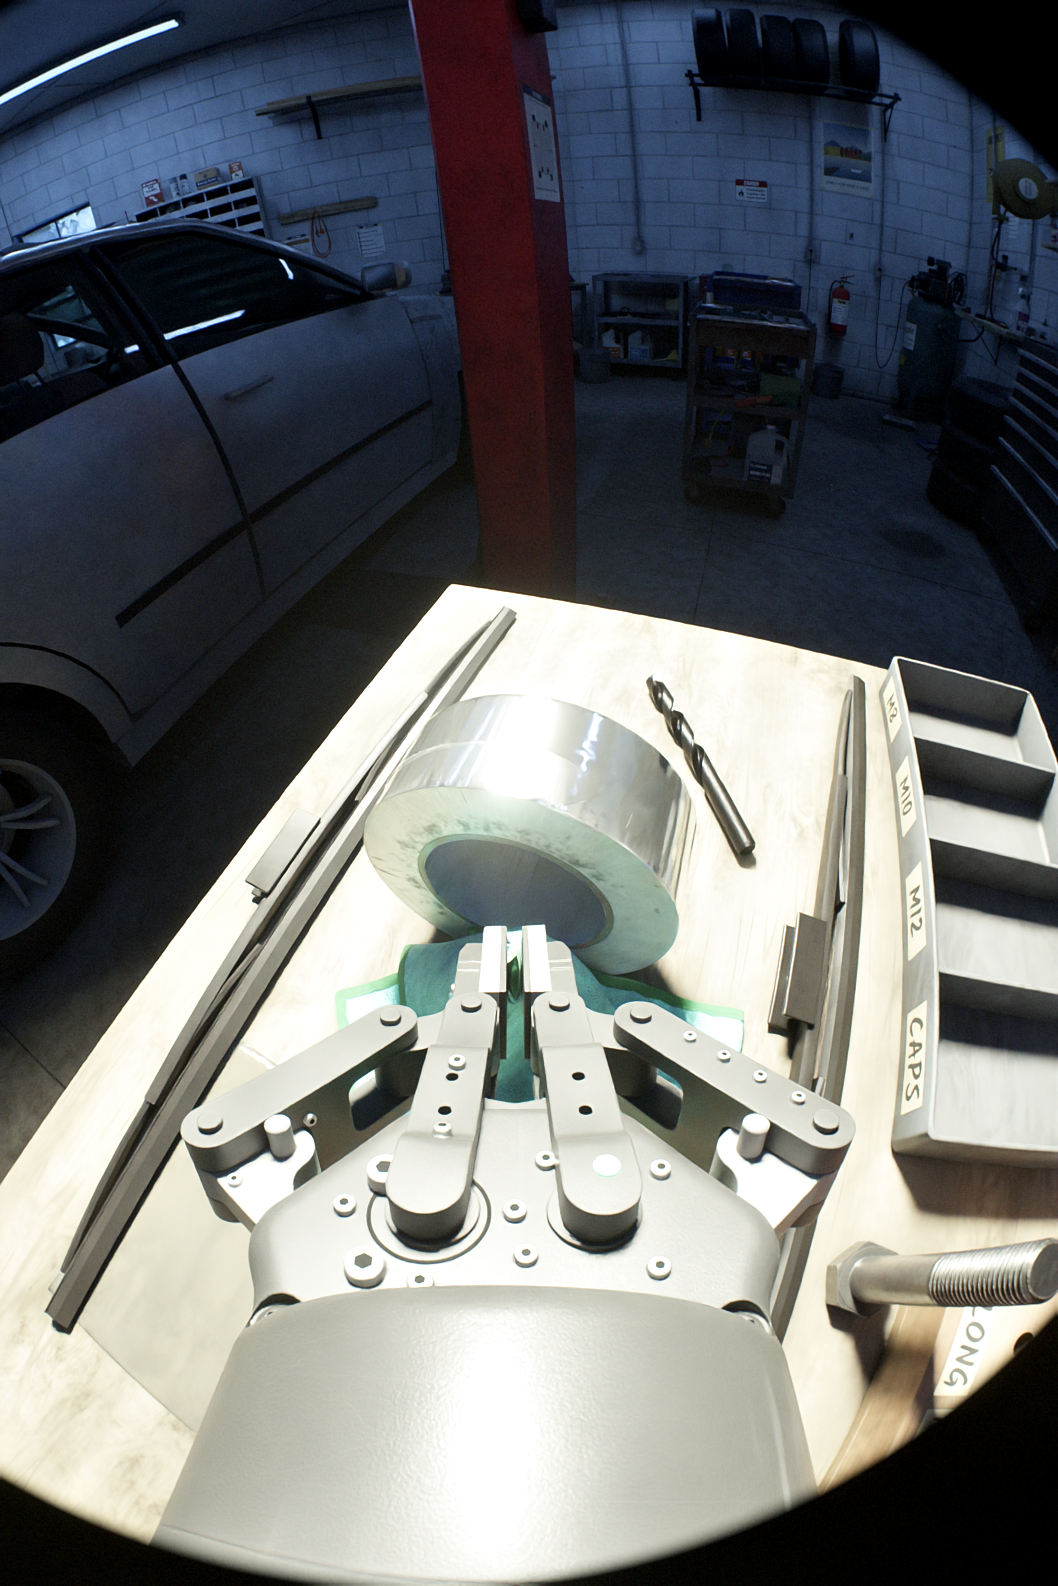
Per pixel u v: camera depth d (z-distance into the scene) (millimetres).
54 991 1203
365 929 308
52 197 3217
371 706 433
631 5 2183
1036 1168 145
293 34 2546
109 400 1099
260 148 3257
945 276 2450
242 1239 201
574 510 1690
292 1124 102
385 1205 78
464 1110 93
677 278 3495
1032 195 1205
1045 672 1427
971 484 2028
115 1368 153
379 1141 93
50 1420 127
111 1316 171
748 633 1759
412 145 3342
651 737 374
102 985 1208
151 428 1191
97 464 1097
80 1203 211
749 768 343
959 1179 159
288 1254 69
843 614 1770
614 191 3487
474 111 817
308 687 1861
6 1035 1123
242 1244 199
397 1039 122
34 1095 1019
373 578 2251
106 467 1116
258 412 1439
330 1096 109
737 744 358
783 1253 160
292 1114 102
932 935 214
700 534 2242
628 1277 61
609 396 3862
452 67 751
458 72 757
